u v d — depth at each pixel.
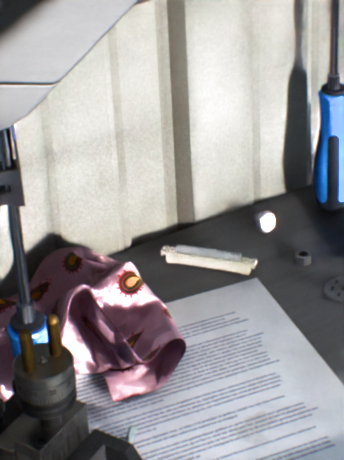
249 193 1.144
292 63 1.109
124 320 0.933
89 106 1.011
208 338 0.951
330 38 1.047
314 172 1.104
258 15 1.067
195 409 0.873
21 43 0.290
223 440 0.840
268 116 1.119
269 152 1.137
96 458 0.687
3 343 0.887
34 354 0.648
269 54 1.091
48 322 0.650
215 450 0.831
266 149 1.134
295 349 0.931
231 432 0.847
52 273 1.013
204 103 1.074
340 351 0.926
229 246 1.077
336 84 1.062
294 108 1.132
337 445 0.828
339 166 1.088
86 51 0.311
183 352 0.882
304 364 0.913
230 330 0.959
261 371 0.908
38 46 0.295
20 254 0.743
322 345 0.934
